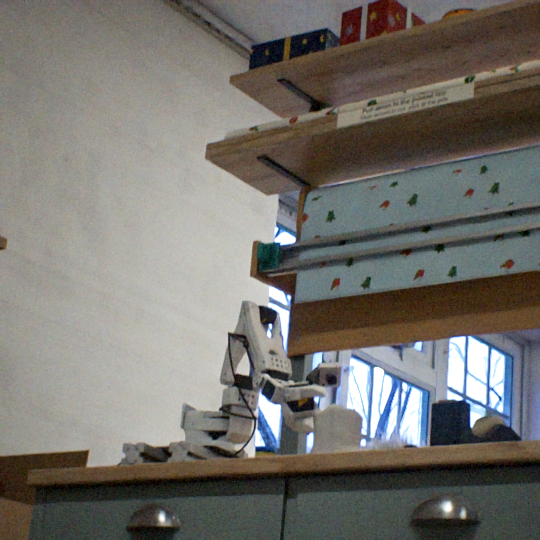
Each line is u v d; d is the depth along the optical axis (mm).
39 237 2926
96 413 2996
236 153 2503
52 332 2922
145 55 3281
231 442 2218
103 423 3010
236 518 1989
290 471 1935
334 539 1878
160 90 3309
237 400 2213
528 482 1733
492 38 2380
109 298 3075
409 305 2390
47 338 2908
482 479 1773
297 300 2405
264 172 2574
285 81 2592
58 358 2926
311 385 2068
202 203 3383
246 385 2238
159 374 3177
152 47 3305
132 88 3228
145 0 3307
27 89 2953
